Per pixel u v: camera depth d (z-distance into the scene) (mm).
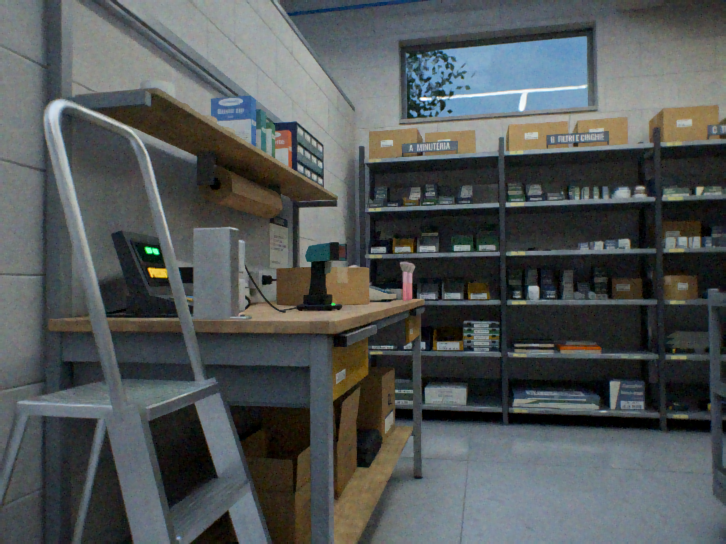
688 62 4179
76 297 1429
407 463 3134
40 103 1363
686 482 2795
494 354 3985
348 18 4729
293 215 3054
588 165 4308
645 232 4159
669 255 4143
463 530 2272
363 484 2055
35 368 1336
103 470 1567
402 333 2505
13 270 1277
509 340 4401
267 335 1235
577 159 4152
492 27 4481
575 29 4470
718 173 4122
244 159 2037
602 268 4139
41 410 952
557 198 3941
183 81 2017
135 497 883
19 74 1302
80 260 919
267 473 1576
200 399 1074
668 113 3835
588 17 4332
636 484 2774
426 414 4322
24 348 1305
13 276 1279
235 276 1269
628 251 3817
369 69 4682
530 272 4242
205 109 2174
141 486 883
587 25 4403
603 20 4311
